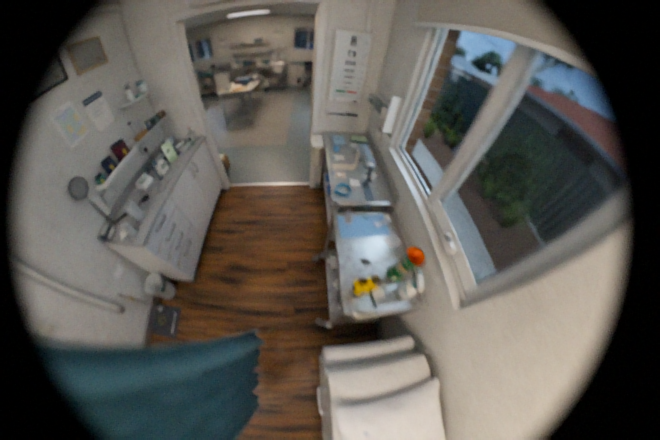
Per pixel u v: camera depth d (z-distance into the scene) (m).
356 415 0.503
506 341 0.368
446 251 0.770
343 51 1.116
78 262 0.621
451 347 0.629
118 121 0.890
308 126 3.630
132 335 0.996
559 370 0.153
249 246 1.948
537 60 0.212
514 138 0.399
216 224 2.075
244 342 0.961
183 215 1.436
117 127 0.896
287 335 1.460
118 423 0.099
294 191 2.470
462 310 0.615
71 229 0.582
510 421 0.212
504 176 0.470
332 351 0.836
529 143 0.345
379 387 0.625
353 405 0.574
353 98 1.479
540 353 0.233
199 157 1.656
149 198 1.127
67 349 0.103
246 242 1.973
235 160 2.819
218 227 2.054
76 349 0.123
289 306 1.619
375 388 0.623
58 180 0.460
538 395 0.176
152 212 1.053
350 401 0.587
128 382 0.169
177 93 1.235
